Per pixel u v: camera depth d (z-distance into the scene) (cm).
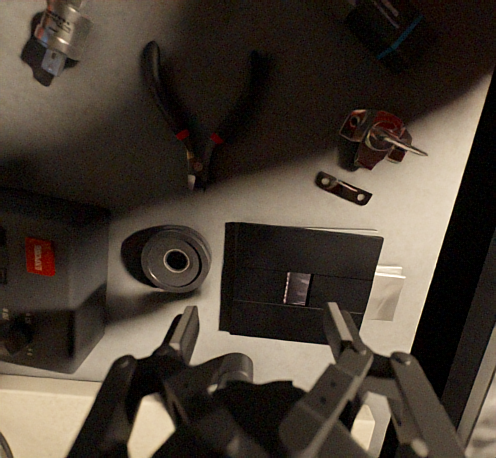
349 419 11.6
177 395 10.9
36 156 23.9
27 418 30.7
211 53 20.9
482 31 19.7
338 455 9.1
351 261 24.3
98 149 23.5
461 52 20.2
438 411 10.2
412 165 22.7
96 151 23.5
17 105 22.7
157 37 20.7
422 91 21.1
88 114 22.6
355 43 20.3
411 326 27.5
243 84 21.4
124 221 25.4
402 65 18.8
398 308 26.9
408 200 23.6
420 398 10.7
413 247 24.9
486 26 19.6
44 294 21.6
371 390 13.0
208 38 20.6
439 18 19.6
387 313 25.9
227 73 21.3
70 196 24.9
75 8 18.6
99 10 20.3
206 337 29.0
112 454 9.7
